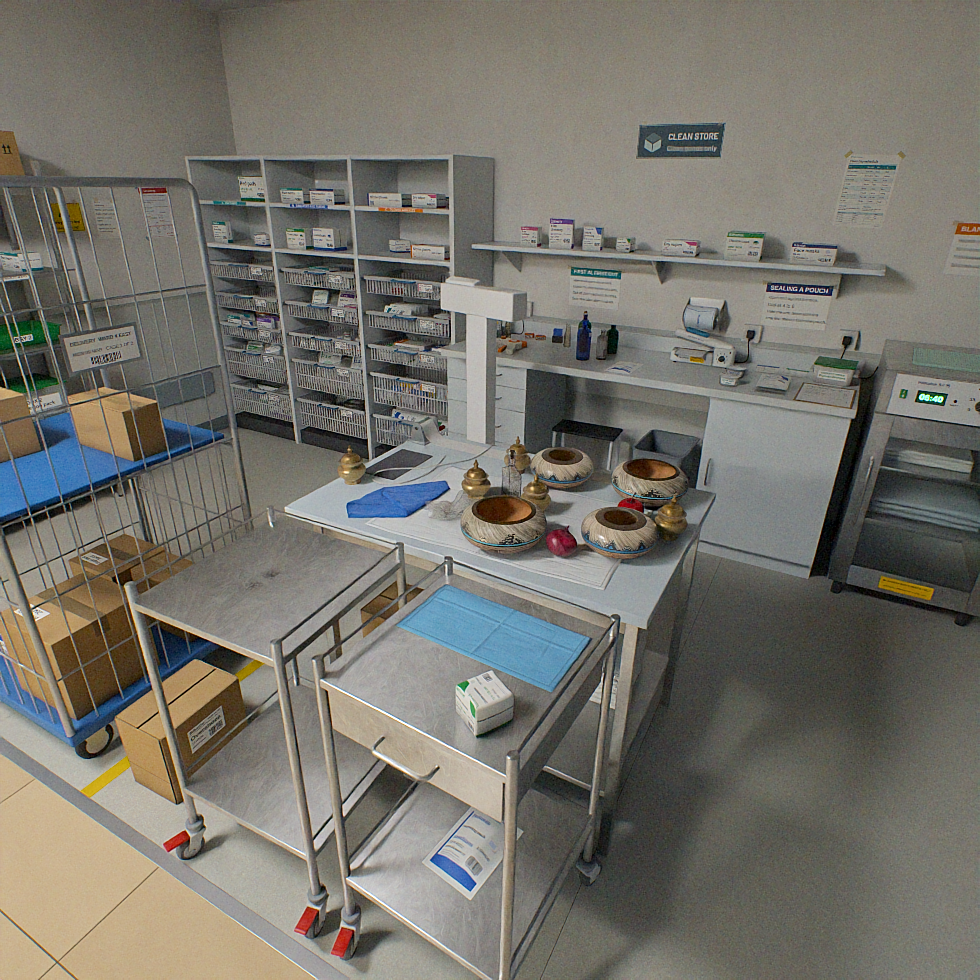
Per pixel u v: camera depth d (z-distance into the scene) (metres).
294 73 4.062
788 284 3.178
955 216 2.780
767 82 2.920
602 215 3.485
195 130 4.214
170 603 1.462
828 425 2.797
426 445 2.360
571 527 1.811
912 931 1.666
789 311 3.220
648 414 3.781
